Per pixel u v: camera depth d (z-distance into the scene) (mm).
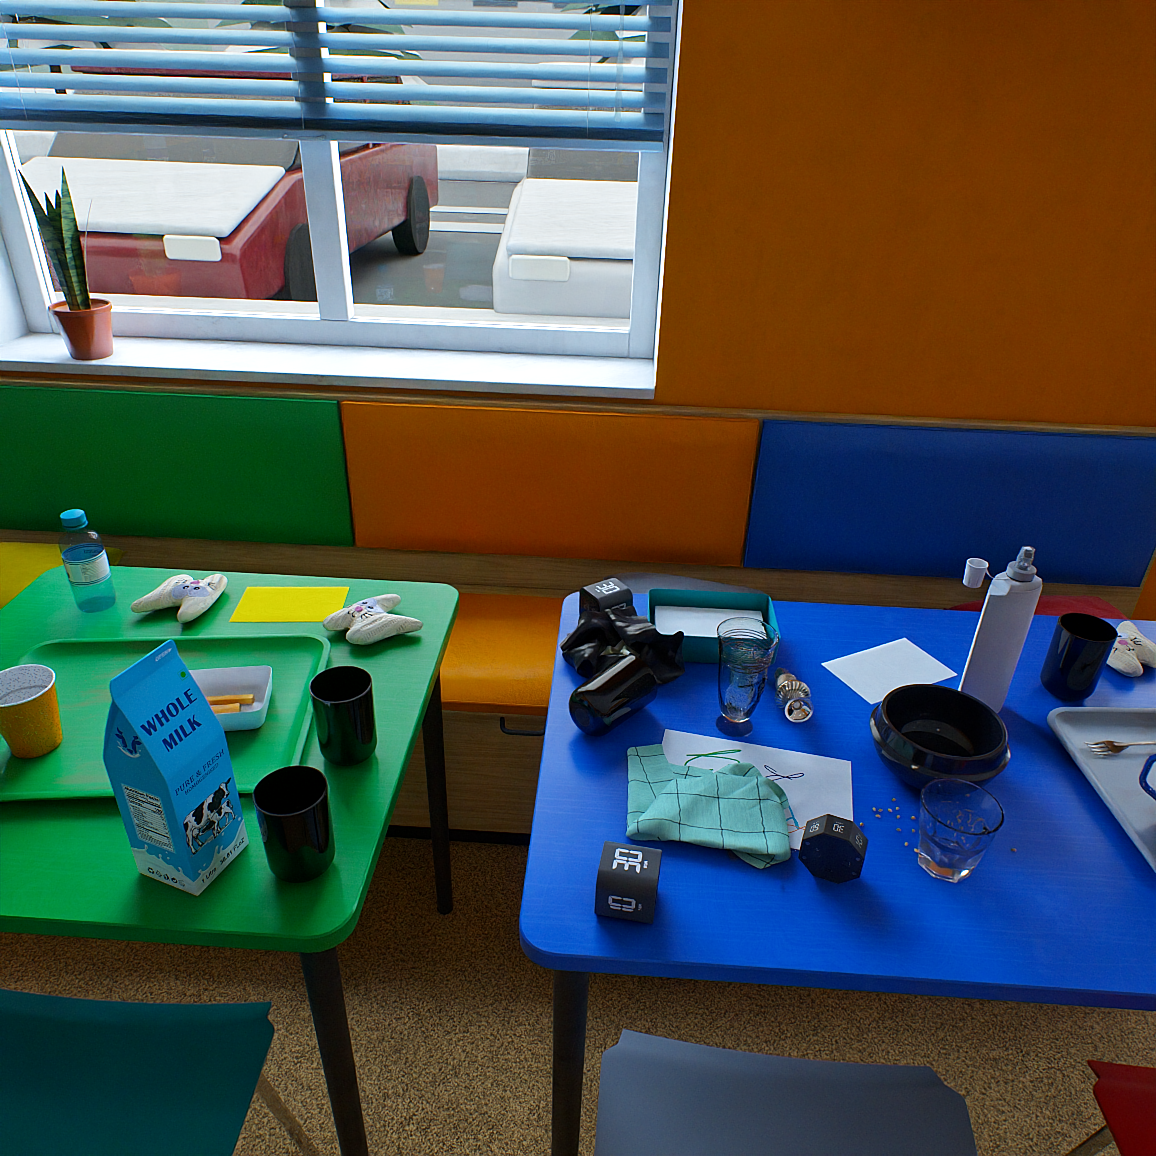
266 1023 1106
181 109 1835
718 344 1861
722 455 1905
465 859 1930
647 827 998
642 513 1988
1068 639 1208
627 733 1169
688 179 1706
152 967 1684
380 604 1379
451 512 2014
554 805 1053
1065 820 1053
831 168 1682
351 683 1108
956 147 1652
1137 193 1673
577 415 1899
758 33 1581
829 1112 1040
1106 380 1851
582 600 1387
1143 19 1538
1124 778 1115
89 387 1953
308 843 907
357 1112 1128
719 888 953
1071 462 1867
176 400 1932
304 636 1315
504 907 1824
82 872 949
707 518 1982
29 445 1991
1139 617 2128
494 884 1874
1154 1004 862
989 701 1196
